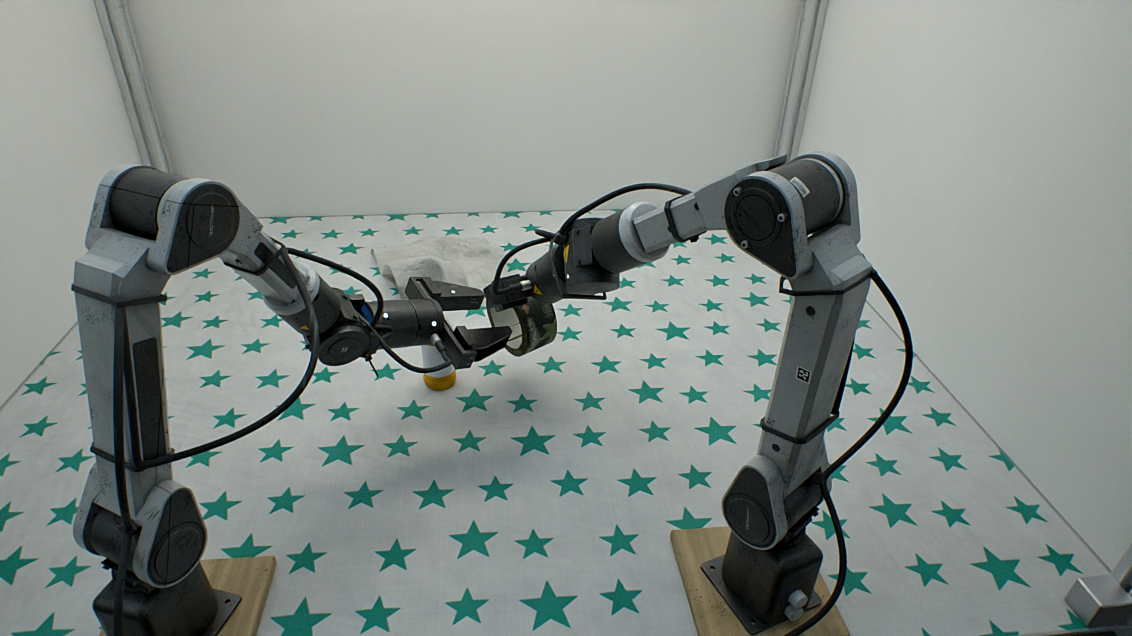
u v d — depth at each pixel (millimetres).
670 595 720
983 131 929
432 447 902
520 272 1310
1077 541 788
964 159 970
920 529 800
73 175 1138
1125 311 725
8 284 973
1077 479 795
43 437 900
